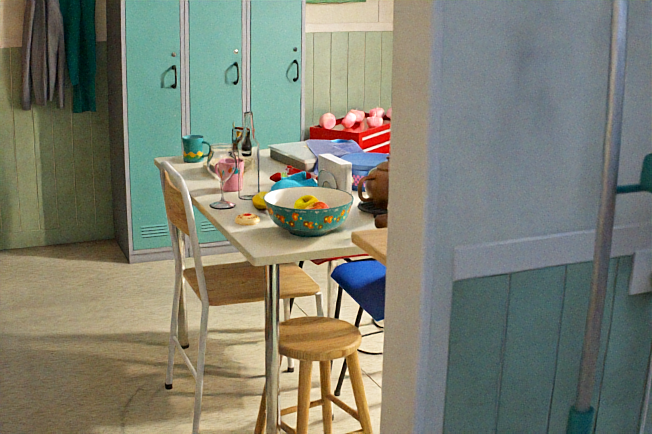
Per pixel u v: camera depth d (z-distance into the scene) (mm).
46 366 3349
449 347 1311
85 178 4714
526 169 1280
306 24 4928
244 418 3023
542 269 1334
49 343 3550
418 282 1267
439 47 1171
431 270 1258
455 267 1274
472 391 1348
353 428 2968
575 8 1240
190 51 4292
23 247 4684
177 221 2785
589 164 1321
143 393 3174
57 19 4295
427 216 1233
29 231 4672
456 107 1212
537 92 1253
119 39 4198
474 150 1240
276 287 2427
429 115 1195
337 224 2464
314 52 4992
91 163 4705
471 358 1330
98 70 4587
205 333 2785
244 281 2972
